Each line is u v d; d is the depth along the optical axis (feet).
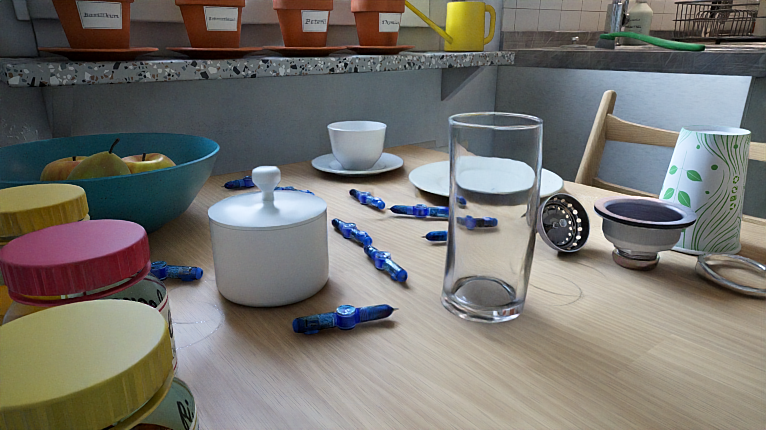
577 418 0.918
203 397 0.970
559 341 1.146
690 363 1.074
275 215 1.237
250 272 1.236
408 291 1.368
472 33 3.686
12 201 1.030
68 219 1.042
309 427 0.895
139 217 1.596
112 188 1.463
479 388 0.993
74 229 0.882
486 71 4.474
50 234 0.860
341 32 3.588
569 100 4.061
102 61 2.291
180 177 1.603
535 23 4.660
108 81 2.260
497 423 0.905
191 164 1.616
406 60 3.238
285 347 1.123
